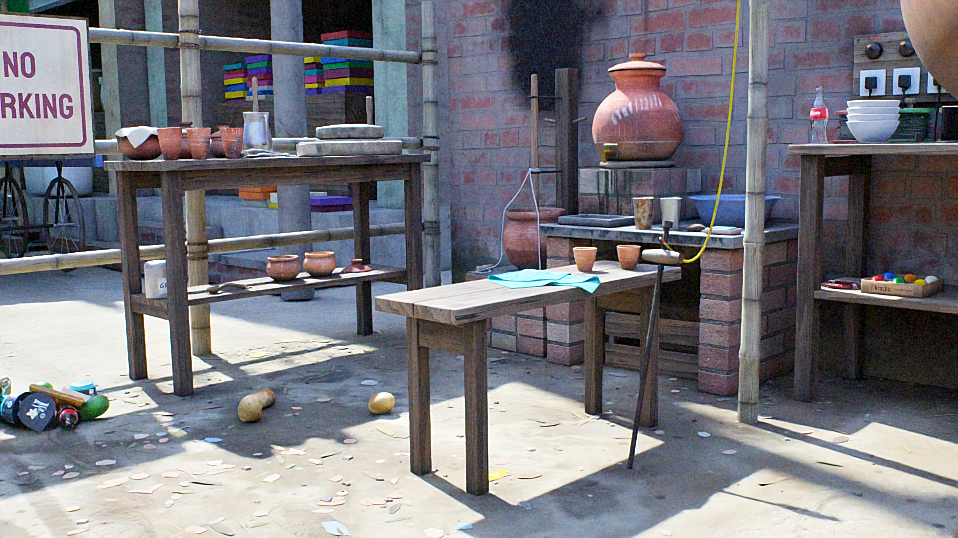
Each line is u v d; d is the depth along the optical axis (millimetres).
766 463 2334
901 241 3051
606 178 3429
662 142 3337
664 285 3734
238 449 2511
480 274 3736
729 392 2953
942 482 2172
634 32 3706
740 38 3381
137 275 3263
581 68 3914
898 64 2966
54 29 3182
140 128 3128
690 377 3190
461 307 2045
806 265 2824
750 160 2578
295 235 4040
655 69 3497
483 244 4435
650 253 2346
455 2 4399
